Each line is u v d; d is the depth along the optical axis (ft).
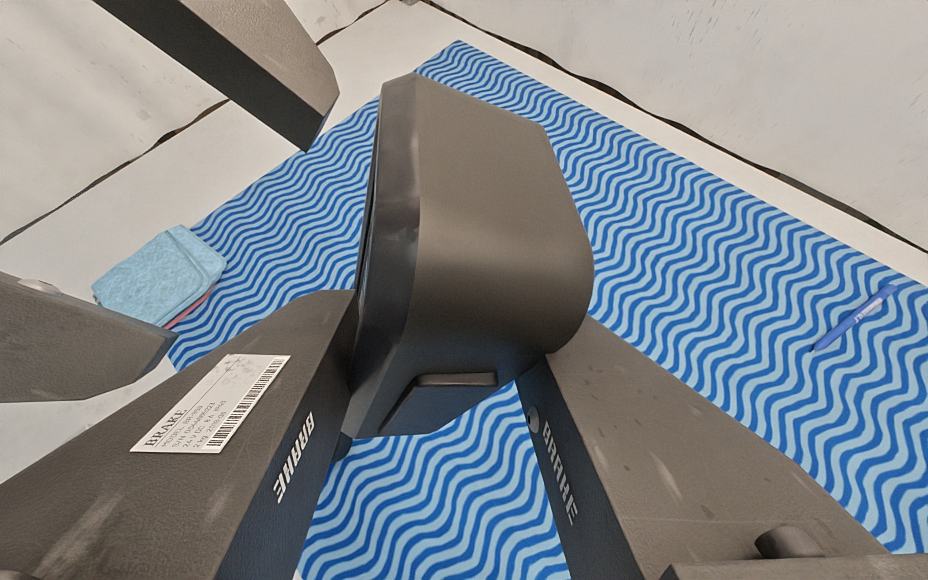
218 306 1.436
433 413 0.315
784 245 1.341
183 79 1.820
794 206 1.411
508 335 0.200
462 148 0.211
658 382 0.216
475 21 2.075
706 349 1.206
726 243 1.365
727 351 1.197
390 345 0.188
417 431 0.393
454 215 0.174
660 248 1.380
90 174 1.785
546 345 0.221
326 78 0.299
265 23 0.271
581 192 1.523
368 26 2.185
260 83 0.285
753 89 1.338
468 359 0.222
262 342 0.231
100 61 1.561
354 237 1.523
